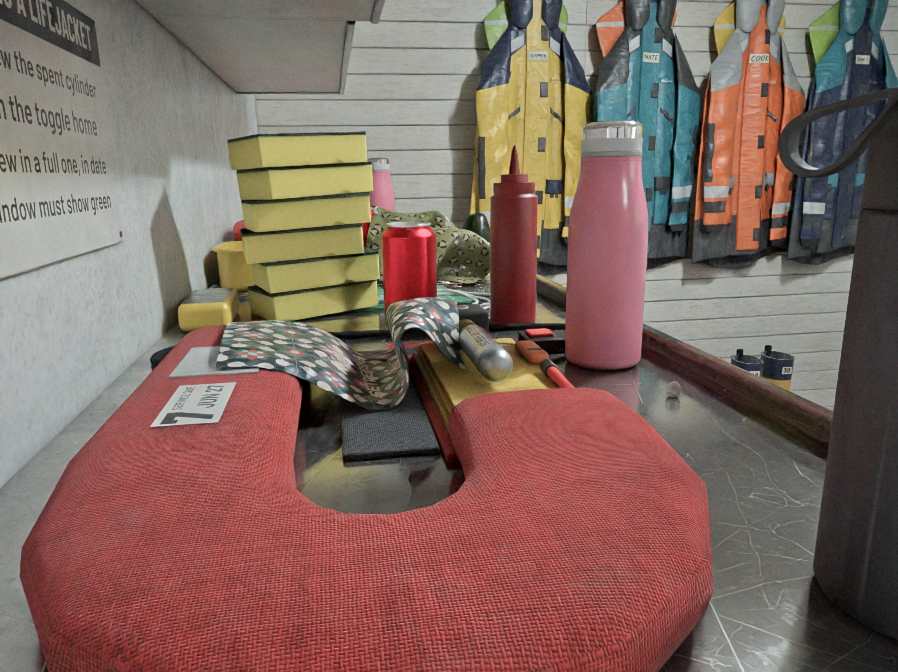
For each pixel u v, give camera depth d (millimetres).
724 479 393
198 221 1041
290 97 1986
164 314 806
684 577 240
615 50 2001
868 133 259
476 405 404
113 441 348
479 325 603
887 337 241
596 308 596
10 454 417
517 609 212
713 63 2066
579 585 223
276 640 200
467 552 242
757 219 2221
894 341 239
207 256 1099
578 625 208
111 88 653
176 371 466
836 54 2106
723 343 2414
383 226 1117
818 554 287
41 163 473
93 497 290
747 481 390
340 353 592
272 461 330
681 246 2265
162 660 198
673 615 229
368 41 1984
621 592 223
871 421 250
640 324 611
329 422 495
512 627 205
